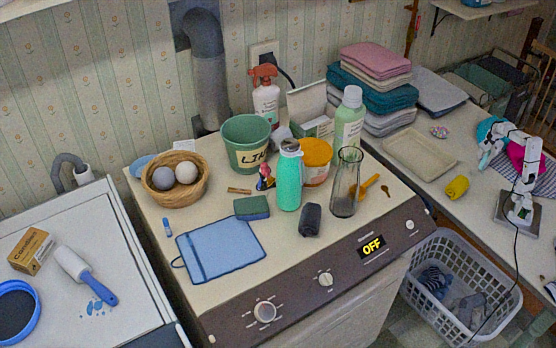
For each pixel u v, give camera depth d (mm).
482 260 1861
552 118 2793
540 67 3097
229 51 1368
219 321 908
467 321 1765
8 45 933
